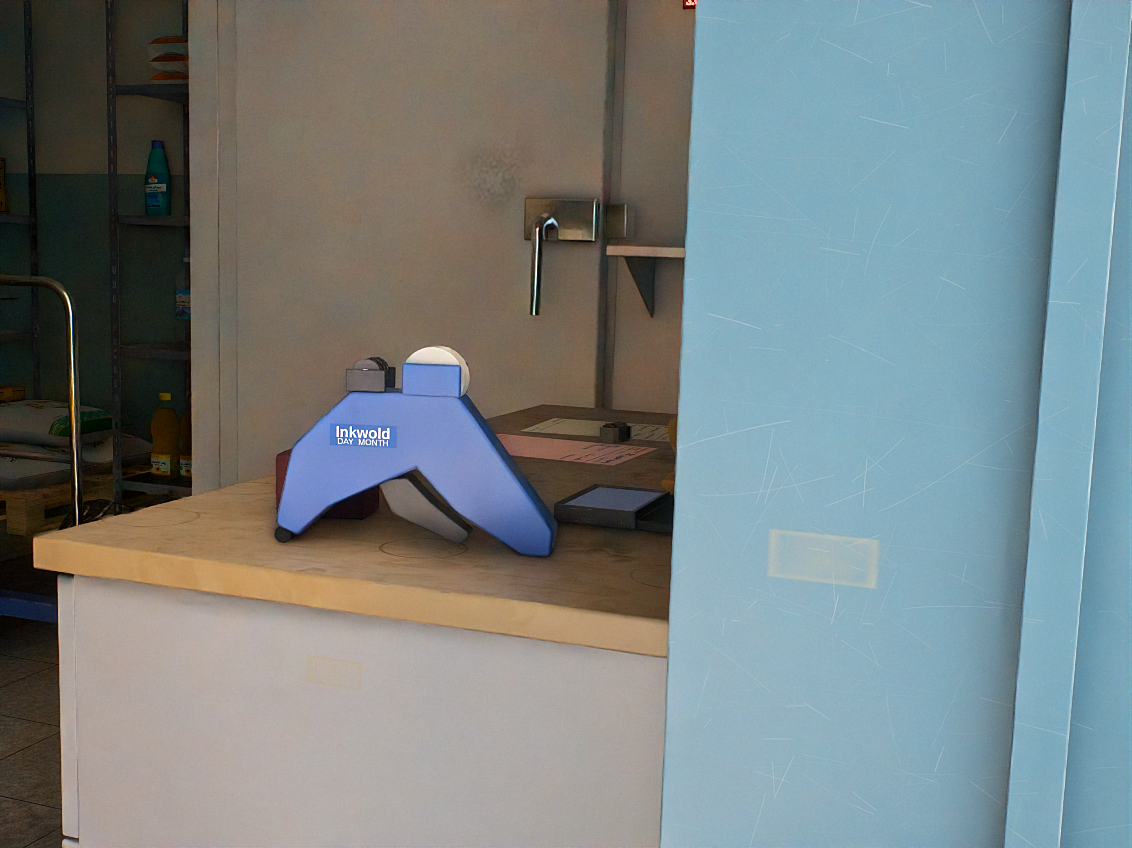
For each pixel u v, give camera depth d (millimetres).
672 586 542
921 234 489
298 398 2776
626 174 2524
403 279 2654
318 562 890
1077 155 451
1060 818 478
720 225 517
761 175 508
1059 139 468
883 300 497
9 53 5009
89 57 4878
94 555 923
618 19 2492
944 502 498
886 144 490
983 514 493
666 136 2487
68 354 2729
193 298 2920
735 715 538
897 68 486
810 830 532
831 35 493
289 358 2773
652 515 1067
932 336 492
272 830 906
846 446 509
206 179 2872
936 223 487
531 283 2469
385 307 2676
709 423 528
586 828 818
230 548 924
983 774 504
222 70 2825
